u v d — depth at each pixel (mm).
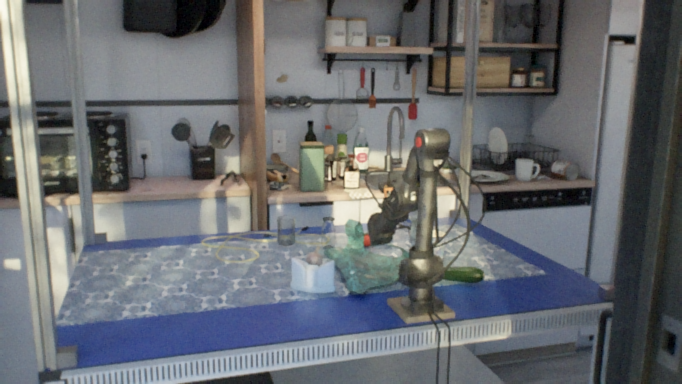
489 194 2852
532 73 3242
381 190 1917
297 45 3037
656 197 777
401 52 3012
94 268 1988
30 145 1234
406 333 1549
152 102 2897
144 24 2757
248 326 1570
